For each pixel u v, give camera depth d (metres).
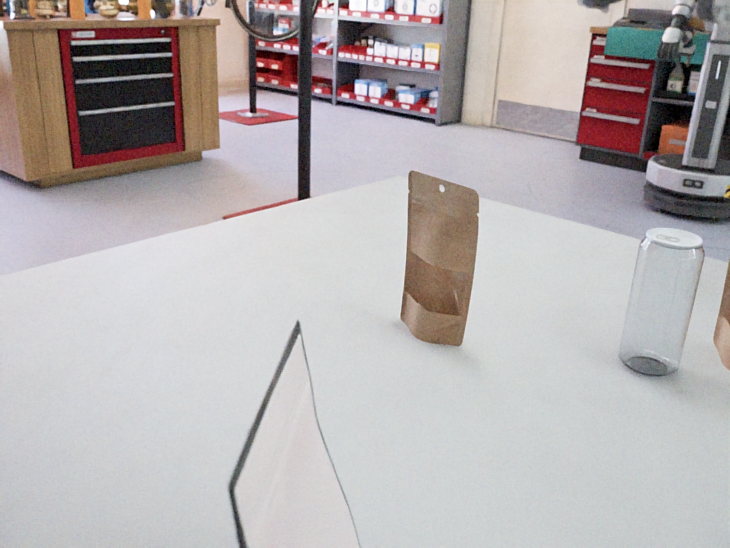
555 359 0.831
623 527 0.577
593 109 4.950
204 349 0.818
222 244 1.133
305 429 0.385
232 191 4.053
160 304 0.922
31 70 3.683
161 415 0.694
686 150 3.860
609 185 4.524
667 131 4.688
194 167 4.507
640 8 5.018
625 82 4.759
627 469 0.646
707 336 0.903
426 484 0.616
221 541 0.544
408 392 0.751
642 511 0.595
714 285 1.060
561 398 0.753
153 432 0.668
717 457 0.669
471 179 4.519
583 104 4.989
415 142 5.469
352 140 5.441
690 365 0.831
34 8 3.733
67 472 0.610
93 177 4.164
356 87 6.624
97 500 0.580
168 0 4.261
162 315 0.893
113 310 0.900
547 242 1.206
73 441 0.650
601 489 0.619
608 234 1.259
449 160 4.970
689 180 3.808
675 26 3.779
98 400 0.713
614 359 0.836
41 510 0.567
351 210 1.325
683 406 0.748
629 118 4.778
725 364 0.830
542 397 0.753
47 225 3.401
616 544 0.559
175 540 0.543
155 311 0.903
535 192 4.300
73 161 3.992
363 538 0.553
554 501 0.602
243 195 3.990
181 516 0.567
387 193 1.439
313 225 1.237
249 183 4.220
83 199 3.800
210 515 0.570
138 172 4.342
